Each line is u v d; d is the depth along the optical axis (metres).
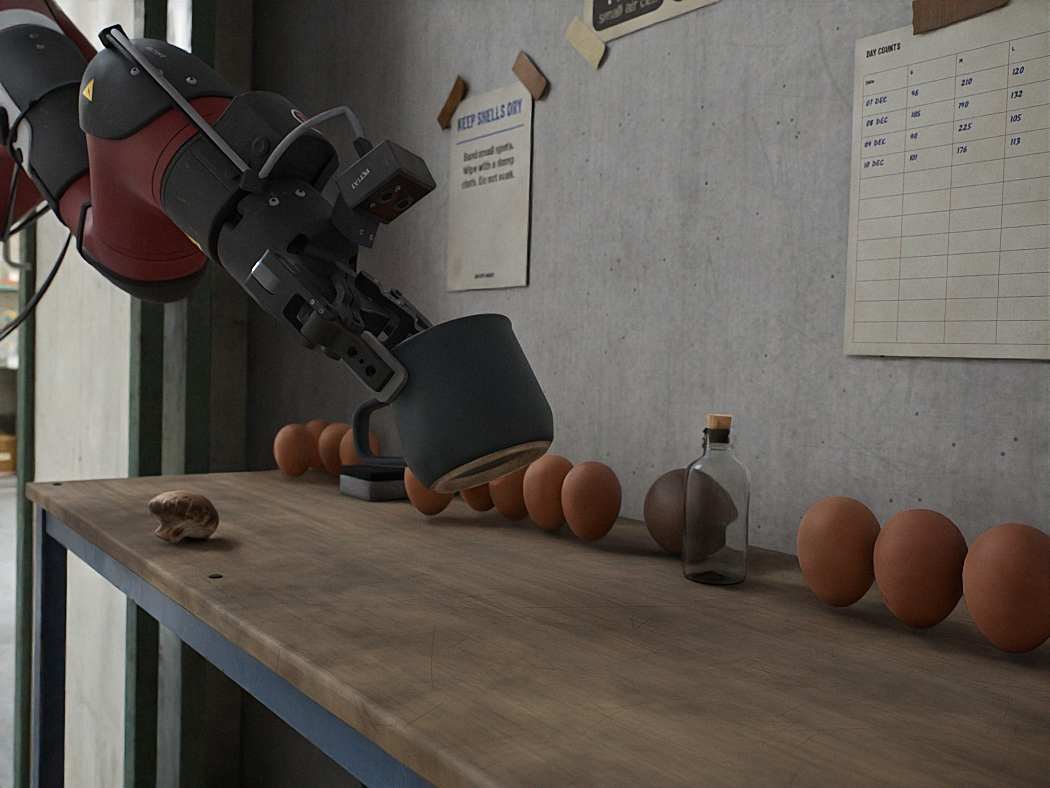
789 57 0.735
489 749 0.351
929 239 0.642
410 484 0.805
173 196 0.635
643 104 0.861
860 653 0.478
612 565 0.661
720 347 0.789
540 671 0.438
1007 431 0.603
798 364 0.728
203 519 0.685
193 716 1.210
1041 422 0.586
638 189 0.866
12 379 6.892
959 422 0.628
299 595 0.560
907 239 0.654
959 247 0.625
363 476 0.910
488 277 1.047
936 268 0.637
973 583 0.470
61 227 1.379
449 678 0.425
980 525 0.616
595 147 0.913
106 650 1.266
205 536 0.703
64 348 1.371
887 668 0.456
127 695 1.185
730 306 0.781
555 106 0.961
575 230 0.936
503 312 1.031
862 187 0.682
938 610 0.499
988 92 0.610
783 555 0.710
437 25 1.138
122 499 0.881
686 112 0.820
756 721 0.385
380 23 1.249
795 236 0.730
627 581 0.616
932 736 0.375
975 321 0.616
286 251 0.595
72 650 1.352
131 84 0.649
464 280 1.085
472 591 0.579
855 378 0.689
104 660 1.270
